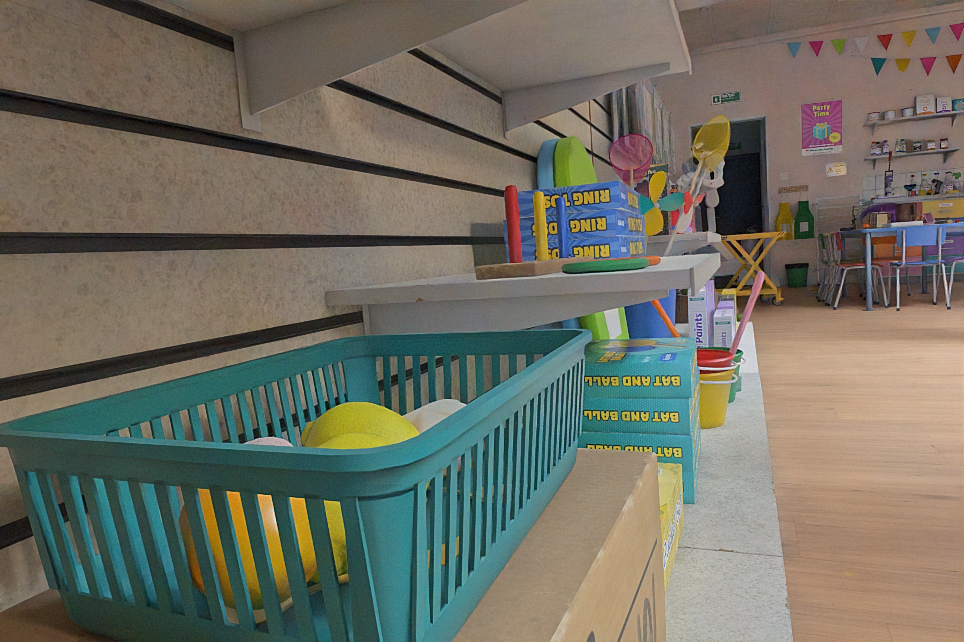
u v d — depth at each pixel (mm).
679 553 887
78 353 477
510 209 736
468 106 1192
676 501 897
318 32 608
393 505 228
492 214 1289
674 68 1274
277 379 497
